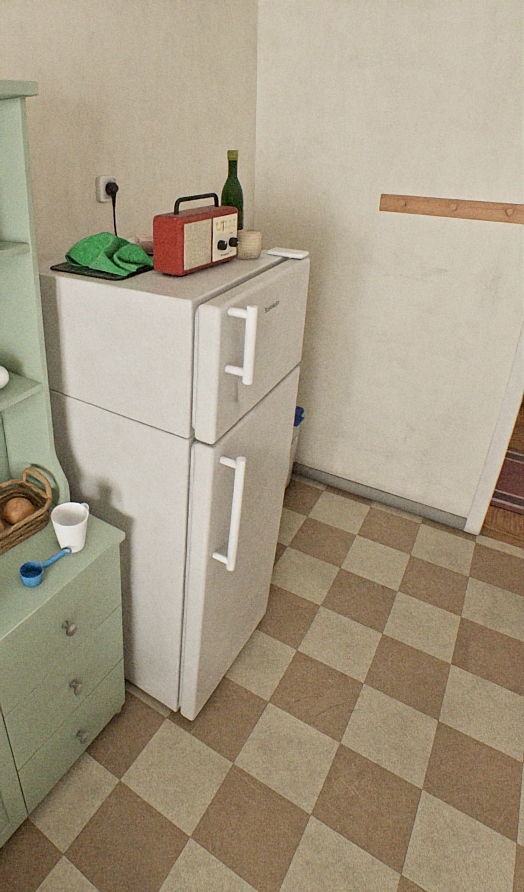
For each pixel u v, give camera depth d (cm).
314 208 232.5
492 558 209.2
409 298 216.8
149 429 124.4
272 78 225.5
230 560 125.0
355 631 183.2
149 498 131.9
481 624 179.3
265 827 125.7
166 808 132.0
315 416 263.7
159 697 159.2
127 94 162.9
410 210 204.5
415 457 234.6
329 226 230.6
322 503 255.1
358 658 172.4
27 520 126.5
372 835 121.3
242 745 147.6
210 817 129.1
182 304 107.5
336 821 125.4
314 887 112.0
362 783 133.7
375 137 205.9
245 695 163.4
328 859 117.3
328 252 234.6
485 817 121.6
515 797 125.0
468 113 181.3
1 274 125.9
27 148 109.4
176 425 118.5
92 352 128.9
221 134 213.9
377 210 214.7
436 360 216.5
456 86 181.0
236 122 222.2
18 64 128.0
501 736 140.8
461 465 221.3
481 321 200.1
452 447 221.9
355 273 229.3
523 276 185.5
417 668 166.0
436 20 177.9
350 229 224.8
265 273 126.0
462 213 192.0
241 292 111.7
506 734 141.2
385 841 119.6
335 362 248.2
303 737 148.2
